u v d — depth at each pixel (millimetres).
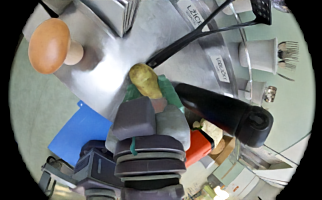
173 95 133
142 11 175
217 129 278
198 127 296
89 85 178
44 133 614
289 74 157
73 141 297
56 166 529
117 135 61
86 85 174
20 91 346
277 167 545
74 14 110
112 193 193
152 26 198
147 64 206
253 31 201
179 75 269
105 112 209
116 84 205
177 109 91
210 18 113
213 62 285
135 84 186
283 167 387
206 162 375
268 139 493
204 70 306
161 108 274
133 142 59
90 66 168
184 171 59
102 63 178
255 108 94
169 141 64
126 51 193
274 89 212
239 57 231
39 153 552
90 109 311
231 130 115
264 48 145
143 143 58
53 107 660
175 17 212
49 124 651
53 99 647
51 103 640
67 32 62
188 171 2421
